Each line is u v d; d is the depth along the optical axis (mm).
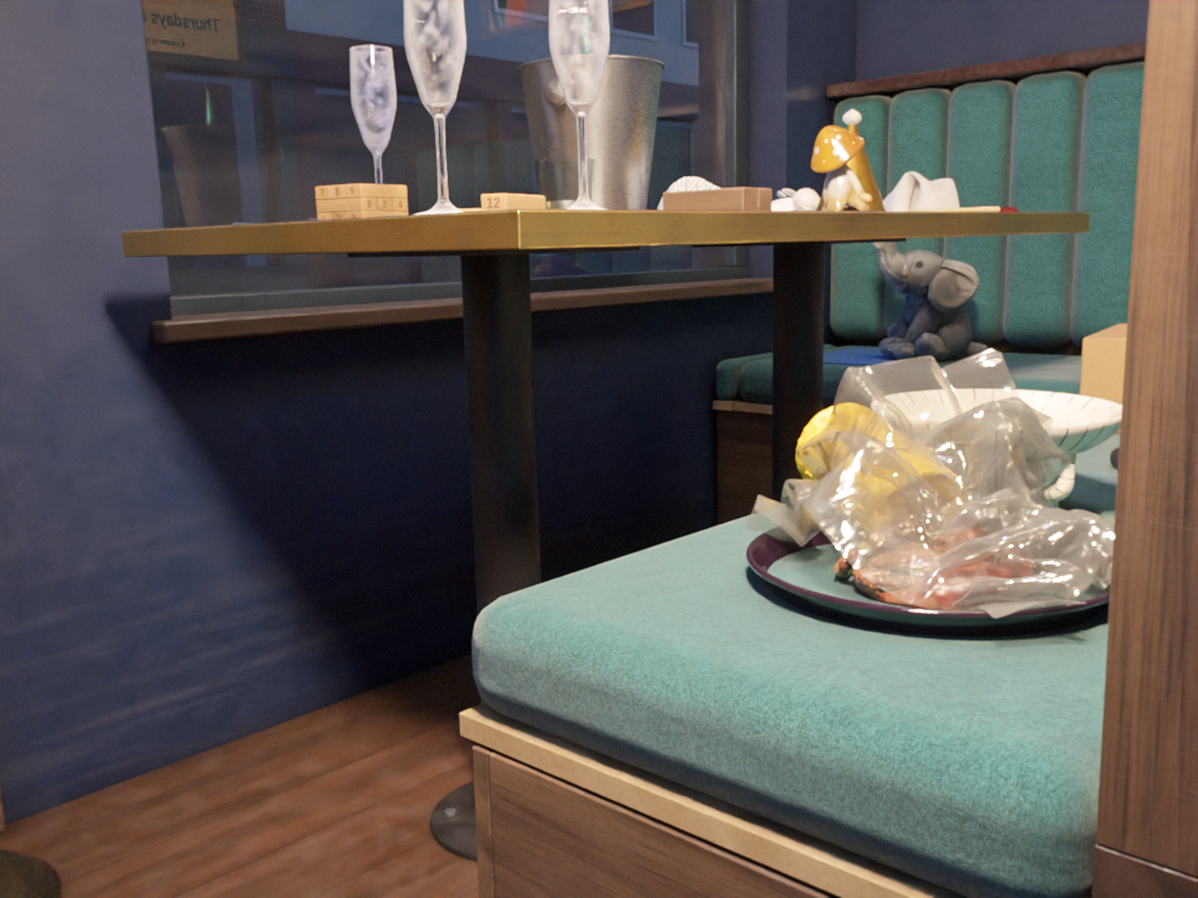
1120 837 508
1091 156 2269
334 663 1800
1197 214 448
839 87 2611
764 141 2598
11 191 1375
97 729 1527
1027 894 551
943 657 681
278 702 1731
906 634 722
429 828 1413
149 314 1516
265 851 1370
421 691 1848
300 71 1788
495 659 797
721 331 2458
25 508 1427
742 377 2381
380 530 1837
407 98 1943
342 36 1837
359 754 1624
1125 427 479
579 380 2145
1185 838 489
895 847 595
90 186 1442
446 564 1950
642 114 1506
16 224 1383
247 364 1630
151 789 1537
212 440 1603
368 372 1786
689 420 2409
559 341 2093
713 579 849
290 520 1711
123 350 1495
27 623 1444
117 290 1481
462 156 2045
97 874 1331
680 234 1011
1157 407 469
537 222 881
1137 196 462
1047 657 678
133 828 1434
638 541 2328
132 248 1307
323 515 1753
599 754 762
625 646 728
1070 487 959
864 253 2641
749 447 2415
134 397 1513
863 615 731
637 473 2301
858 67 2735
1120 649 495
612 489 2250
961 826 564
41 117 1391
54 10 1389
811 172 2648
